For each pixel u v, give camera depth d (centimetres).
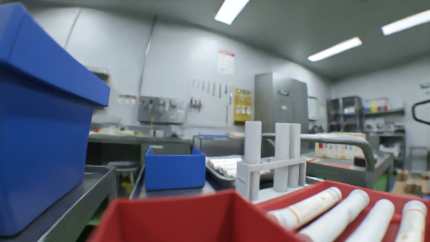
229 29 233.1
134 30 174.4
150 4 165.4
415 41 167.8
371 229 9.3
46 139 11.1
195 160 29.5
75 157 18.4
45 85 10.2
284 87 227.0
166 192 25.2
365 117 324.3
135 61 174.7
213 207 11.8
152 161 25.4
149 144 122.3
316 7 165.9
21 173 6.5
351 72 360.2
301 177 30.0
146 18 183.1
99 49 150.2
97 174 26.8
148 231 8.9
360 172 32.4
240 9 184.4
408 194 94.6
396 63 252.9
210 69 228.6
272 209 17.9
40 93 9.5
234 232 11.9
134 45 174.4
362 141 28.1
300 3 164.0
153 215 9.4
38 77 7.8
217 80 232.9
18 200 5.2
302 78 343.5
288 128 28.8
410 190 96.2
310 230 11.5
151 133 136.3
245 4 174.4
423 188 79.8
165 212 9.9
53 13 109.6
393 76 261.4
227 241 12.0
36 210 7.5
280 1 165.5
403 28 151.1
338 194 19.8
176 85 201.0
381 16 147.8
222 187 30.5
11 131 5.6
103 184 22.0
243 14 195.9
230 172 34.9
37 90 9.0
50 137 11.9
